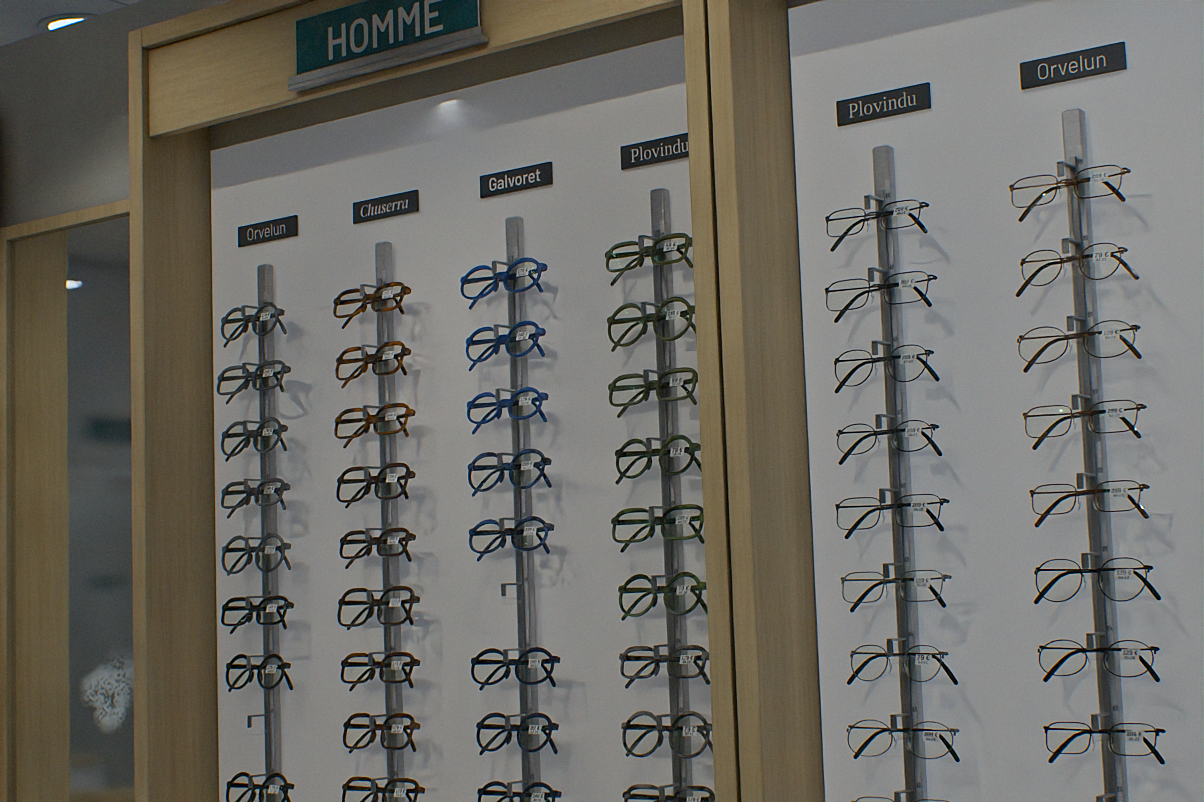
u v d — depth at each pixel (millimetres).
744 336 2207
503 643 2543
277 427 2759
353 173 2762
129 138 2855
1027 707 2110
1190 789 1999
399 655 2596
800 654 2238
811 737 2241
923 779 2164
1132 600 2050
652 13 2473
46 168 3224
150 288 2824
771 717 2177
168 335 2843
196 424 2870
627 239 2470
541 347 2492
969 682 2152
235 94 2746
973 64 2202
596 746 2444
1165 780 2015
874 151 2249
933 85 2230
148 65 2861
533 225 2562
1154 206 2065
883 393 2240
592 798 2442
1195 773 1997
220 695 2847
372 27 2586
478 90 2635
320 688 2730
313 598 2750
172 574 2807
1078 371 2086
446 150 2661
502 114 2607
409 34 2546
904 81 2252
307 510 2769
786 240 2301
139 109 2847
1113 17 2107
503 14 2464
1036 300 2137
